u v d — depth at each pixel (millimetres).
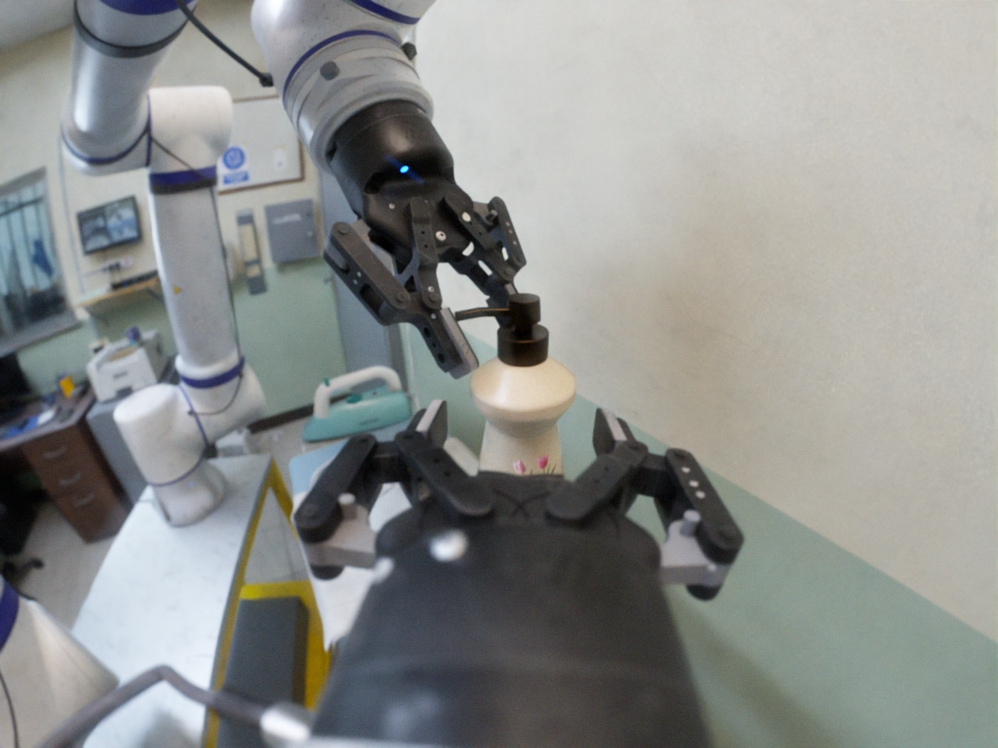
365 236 182
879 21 105
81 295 1341
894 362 189
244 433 1929
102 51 114
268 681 684
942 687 116
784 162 224
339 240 173
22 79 607
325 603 437
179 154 408
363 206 193
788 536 293
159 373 1489
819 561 262
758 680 329
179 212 458
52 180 1005
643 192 353
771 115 216
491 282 239
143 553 534
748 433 321
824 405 249
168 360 1736
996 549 106
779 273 260
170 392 612
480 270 249
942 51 78
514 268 248
